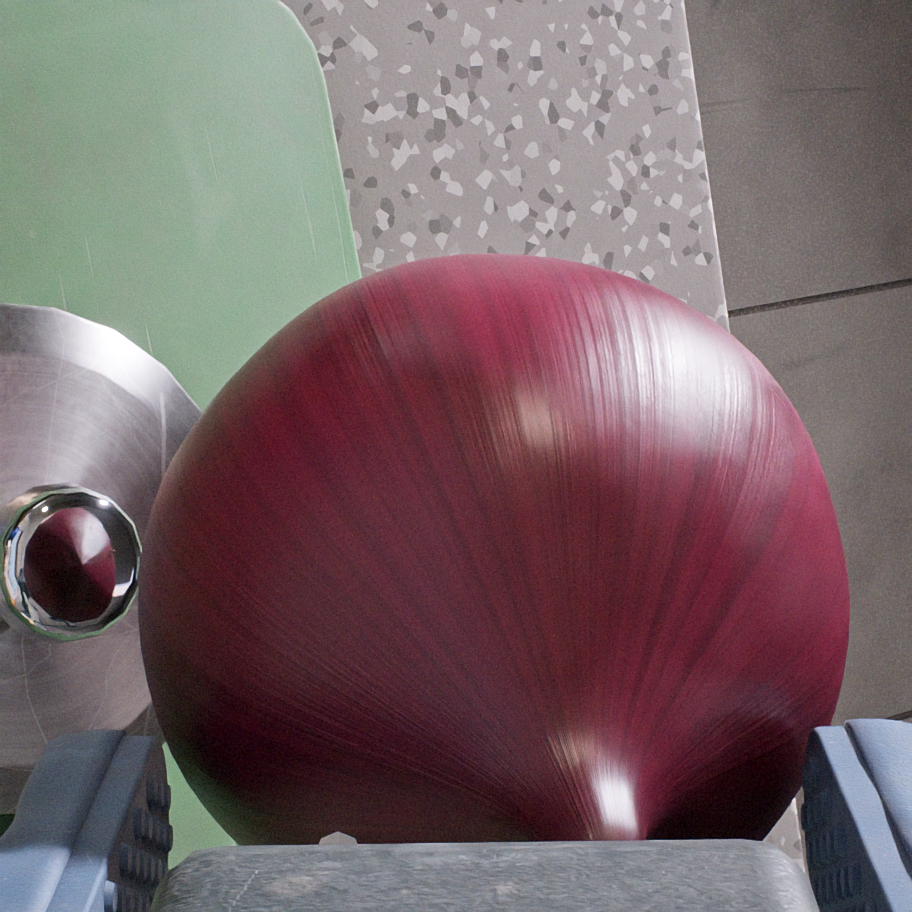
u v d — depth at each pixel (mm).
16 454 303
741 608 219
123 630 312
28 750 305
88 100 318
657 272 383
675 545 215
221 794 229
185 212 325
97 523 290
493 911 106
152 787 218
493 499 211
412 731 211
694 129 387
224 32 329
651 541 214
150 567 232
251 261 331
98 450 310
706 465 219
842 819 207
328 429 218
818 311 1594
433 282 229
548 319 223
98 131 319
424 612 211
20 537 285
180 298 325
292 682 216
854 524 1611
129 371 314
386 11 356
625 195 380
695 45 1538
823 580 230
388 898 107
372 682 212
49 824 201
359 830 219
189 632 224
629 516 214
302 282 335
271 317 333
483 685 209
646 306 230
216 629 221
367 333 224
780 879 109
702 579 216
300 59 335
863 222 1616
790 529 225
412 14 358
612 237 378
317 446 218
